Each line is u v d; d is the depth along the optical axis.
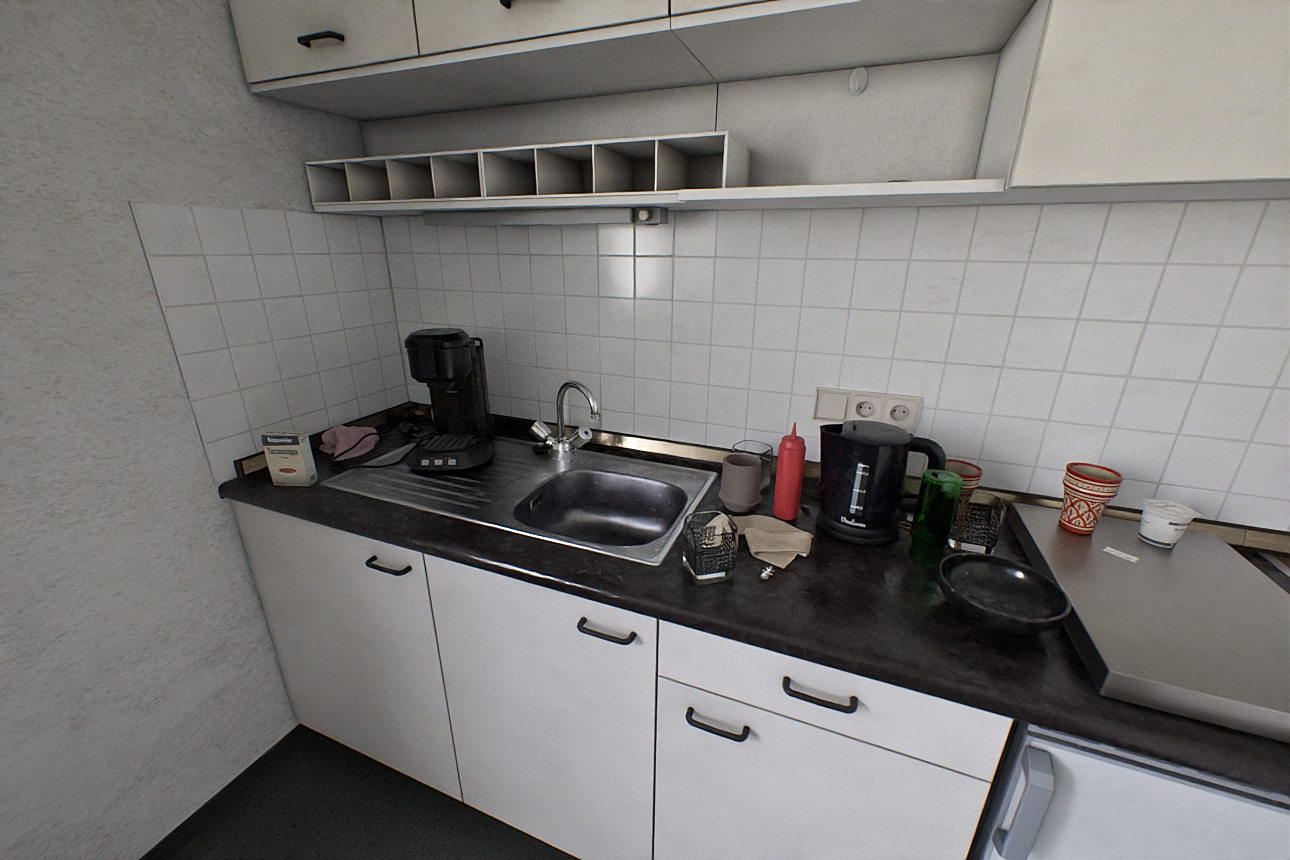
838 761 0.800
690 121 1.109
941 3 0.713
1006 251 0.988
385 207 1.239
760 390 1.255
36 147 0.888
